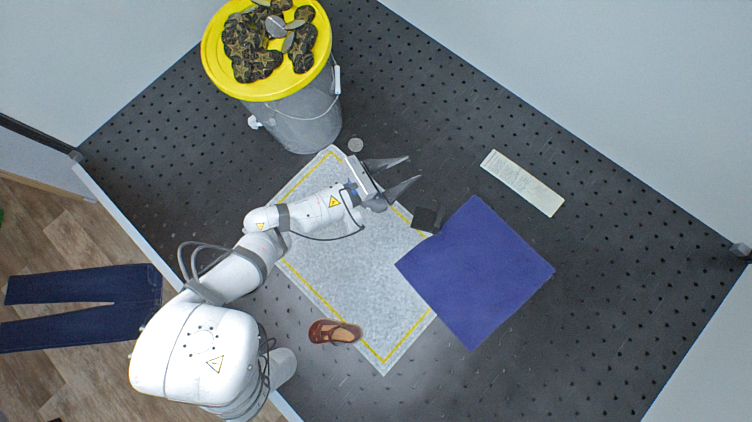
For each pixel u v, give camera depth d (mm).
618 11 723
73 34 976
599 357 909
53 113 1072
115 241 2062
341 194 602
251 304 1010
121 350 1888
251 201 1097
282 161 1128
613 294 948
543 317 945
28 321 1962
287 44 768
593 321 934
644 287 951
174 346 307
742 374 738
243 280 461
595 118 975
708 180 870
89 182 1160
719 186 861
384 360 940
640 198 1014
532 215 1023
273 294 1013
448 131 1115
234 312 352
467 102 1138
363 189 615
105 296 1970
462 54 1169
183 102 1216
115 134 1201
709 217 954
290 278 1018
